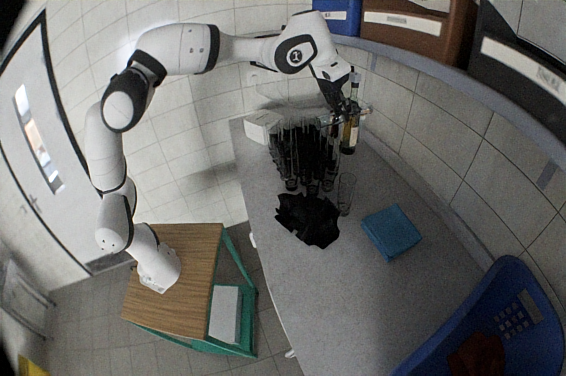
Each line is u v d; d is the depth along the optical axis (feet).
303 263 1.782
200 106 3.238
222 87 3.241
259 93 3.691
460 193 1.899
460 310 0.869
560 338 0.517
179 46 0.820
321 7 1.849
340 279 1.691
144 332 3.067
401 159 2.613
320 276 1.704
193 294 1.879
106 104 0.610
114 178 1.001
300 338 1.336
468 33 0.763
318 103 4.302
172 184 3.858
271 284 1.625
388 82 2.404
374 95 2.750
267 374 3.116
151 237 1.614
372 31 1.236
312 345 1.304
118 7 1.137
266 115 3.093
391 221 2.017
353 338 1.347
